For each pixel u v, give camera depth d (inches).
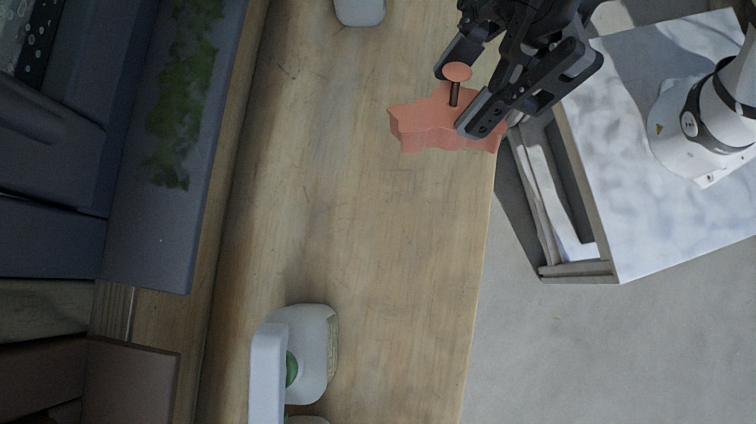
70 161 12.23
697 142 29.28
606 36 34.32
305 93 27.77
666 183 33.20
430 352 26.30
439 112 15.13
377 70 27.88
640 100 33.82
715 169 30.56
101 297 16.18
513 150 47.67
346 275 26.74
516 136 46.82
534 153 46.20
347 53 28.00
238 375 26.23
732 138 26.89
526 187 46.99
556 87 12.11
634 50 34.21
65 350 13.74
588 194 33.98
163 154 15.89
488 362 50.04
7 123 7.56
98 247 15.01
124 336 18.09
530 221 51.46
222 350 26.37
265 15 29.36
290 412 26.02
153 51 16.13
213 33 16.44
